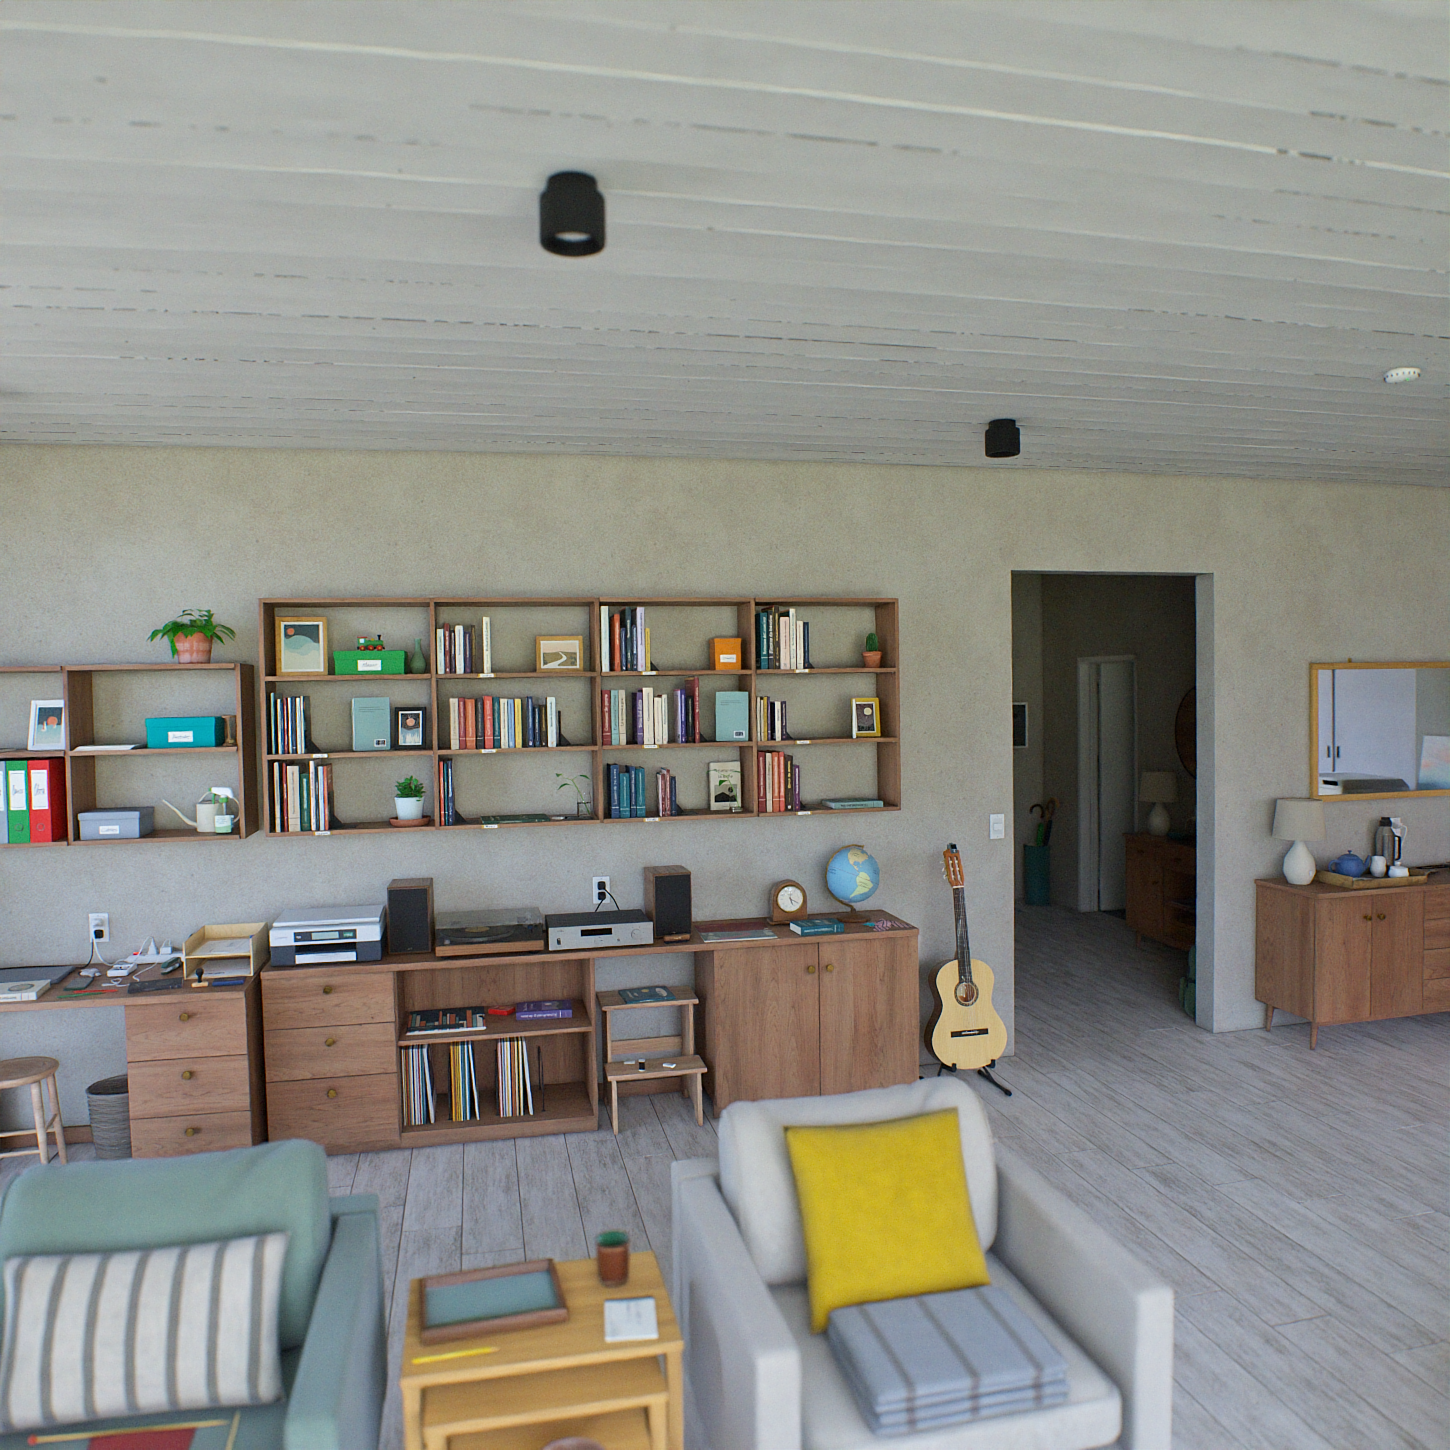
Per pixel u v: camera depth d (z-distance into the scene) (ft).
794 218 7.932
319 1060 13.879
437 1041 14.211
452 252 8.431
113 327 9.857
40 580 14.311
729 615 16.380
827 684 16.743
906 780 17.066
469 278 8.971
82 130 6.374
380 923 14.270
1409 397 13.058
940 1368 6.664
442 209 7.648
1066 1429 6.730
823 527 16.664
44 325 9.721
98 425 13.390
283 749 14.281
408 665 15.388
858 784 16.895
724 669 15.743
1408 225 8.043
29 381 11.410
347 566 15.172
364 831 14.473
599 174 7.195
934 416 13.923
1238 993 18.505
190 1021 13.077
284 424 13.659
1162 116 6.496
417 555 15.374
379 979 14.019
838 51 5.792
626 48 5.747
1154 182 7.376
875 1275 7.578
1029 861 29.601
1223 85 6.134
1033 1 5.361
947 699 17.181
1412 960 17.554
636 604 15.715
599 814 15.204
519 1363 6.907
